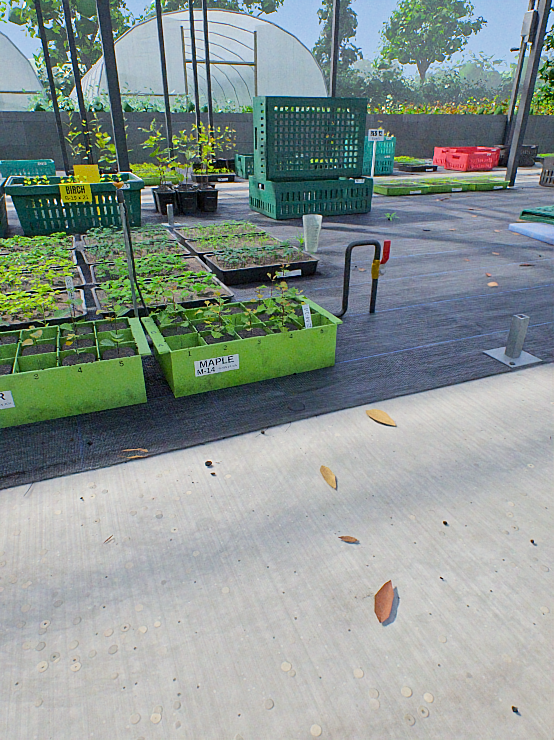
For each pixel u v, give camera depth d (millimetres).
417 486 738
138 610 551
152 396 973
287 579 588
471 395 981
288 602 560
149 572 597
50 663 497
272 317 1027
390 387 1006
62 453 804
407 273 1750
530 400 964
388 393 984
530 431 868
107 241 1976
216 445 829
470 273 1750
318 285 1622
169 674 487
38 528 660
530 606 556
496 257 1957
